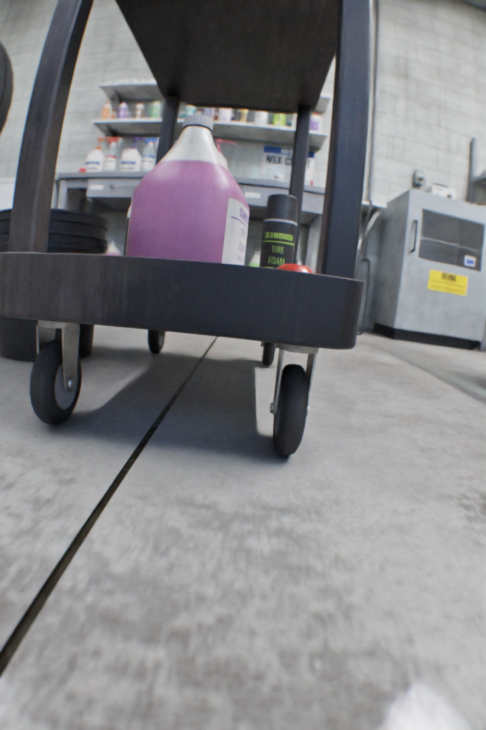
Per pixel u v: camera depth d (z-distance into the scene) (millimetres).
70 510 316
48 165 390
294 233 687
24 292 393
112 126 2417
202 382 828
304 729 141
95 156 2339
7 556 238
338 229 389
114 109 2544
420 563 287
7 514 288
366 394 874
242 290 391
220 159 463
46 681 147
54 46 340
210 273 387
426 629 212
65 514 308
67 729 122
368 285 2576
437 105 2478
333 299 391
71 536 280
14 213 387
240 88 846
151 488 379
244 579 263
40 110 360
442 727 133
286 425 441
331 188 381
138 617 211
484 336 2413
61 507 317
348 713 151
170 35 613
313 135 2373
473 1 2124
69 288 392
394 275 2387
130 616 211
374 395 872
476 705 143
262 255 697
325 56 651
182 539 303
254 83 813
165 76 795
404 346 2069
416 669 178
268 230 680
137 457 452
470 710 140
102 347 1094
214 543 303
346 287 388
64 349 468
